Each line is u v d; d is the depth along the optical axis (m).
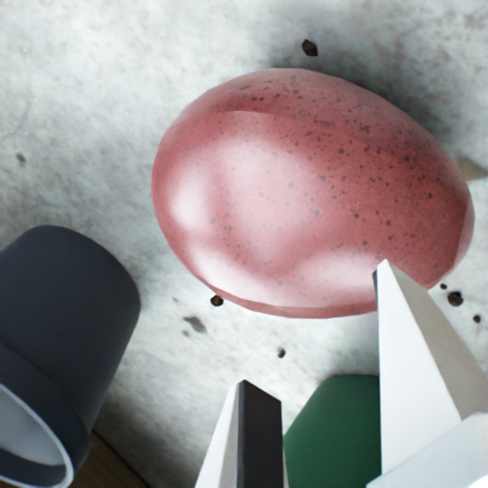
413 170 0.181
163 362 0.344
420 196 0.181
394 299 0.141
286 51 0.217
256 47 0.220
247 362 0.319
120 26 0.234
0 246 0.338
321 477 0.259
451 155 0.217
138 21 0.231
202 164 0.186
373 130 0.182
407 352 0.127
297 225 0.178
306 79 0.191
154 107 0.250
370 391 0.286
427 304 0.148
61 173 0.290
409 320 0.133
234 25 0.218
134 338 0.341
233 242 0.184
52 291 0.286
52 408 0.263
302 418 0.290
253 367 0.320
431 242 0.183
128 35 0.235
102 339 0.293
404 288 0.145
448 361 0.126
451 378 0.120
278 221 0.179
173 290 0.308
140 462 0.418
